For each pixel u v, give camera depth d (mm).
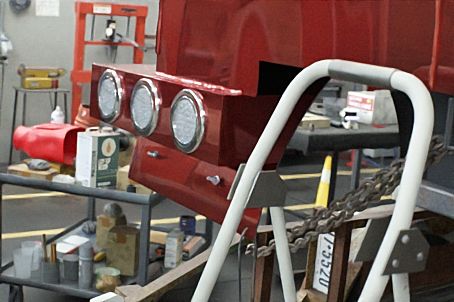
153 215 5475
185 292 4032
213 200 1790
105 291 3370
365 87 8770
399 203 929
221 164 1559
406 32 1174
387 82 1019
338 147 3959
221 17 1610
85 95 6833
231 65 1585
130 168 2143
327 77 1687
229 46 1589
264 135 1213
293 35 1410
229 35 1587
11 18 6299
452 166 2727
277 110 1206
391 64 1205
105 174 3351
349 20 1282
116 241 3631
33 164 3366
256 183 1188
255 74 1516
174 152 1972
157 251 3992
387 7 1205
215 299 3967
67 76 6698
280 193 1215
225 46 1601
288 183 6867
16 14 6316
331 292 2600
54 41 6561
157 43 1838
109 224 3997
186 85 1653
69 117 6787
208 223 4297
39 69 6167
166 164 1988
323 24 1338
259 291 2378
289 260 1262
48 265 3413
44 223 5046
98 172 3317
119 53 6940
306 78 1180
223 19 1604
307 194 6498
